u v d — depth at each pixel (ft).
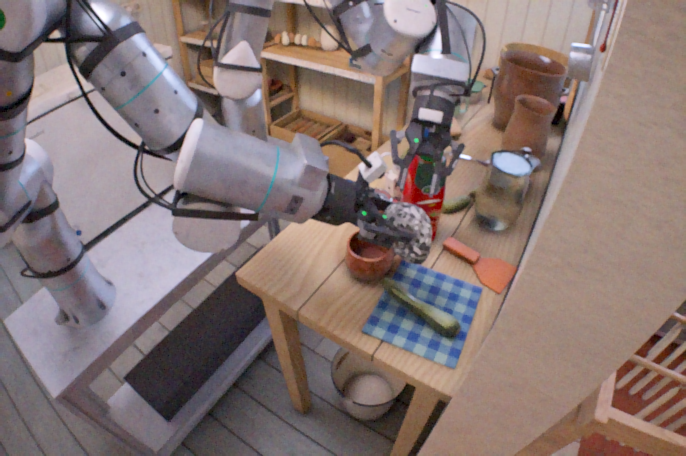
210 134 1.481
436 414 4.307
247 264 2.599
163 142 1.673
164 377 3.632
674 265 0.754
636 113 0.645
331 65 6.191
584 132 0.729
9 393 3.775
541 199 3.312
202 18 8.154
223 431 3.985
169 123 1.628
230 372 4.132
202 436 3.905
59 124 4.700
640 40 0.568
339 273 2.586
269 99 7.732
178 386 3.578
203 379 3.908
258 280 2.501
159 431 3.460
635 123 0.656
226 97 2.973
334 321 2.297
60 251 2.100
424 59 2.064
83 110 4.977
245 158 1.538
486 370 1.370
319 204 1.788
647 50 0.571
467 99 4.278
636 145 0.678
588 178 0.777
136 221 3.325
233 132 1.575
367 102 7.486
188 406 3.725
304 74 7.906
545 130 3.328
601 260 0.865
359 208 1.916
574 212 0.841
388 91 7.088
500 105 4.044
